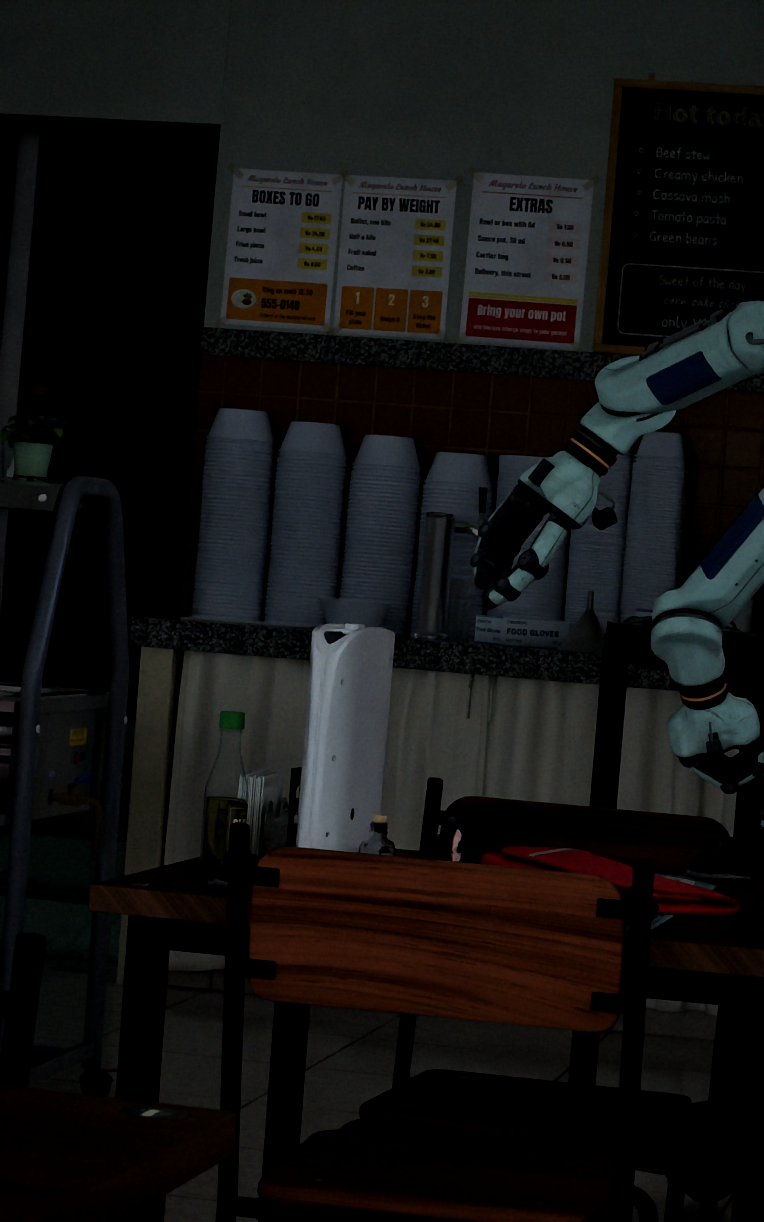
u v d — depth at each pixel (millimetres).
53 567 5987
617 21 8585
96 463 10041
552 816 4336
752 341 3550
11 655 10091
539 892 3331
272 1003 8102
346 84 8694
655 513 8404
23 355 10091
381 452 8491
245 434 8545
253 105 8733
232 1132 2140
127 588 10026
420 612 8210
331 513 8529
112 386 10033
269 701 8146
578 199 8599
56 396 10068
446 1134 3940
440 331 8654
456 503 8446
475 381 8636
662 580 8391
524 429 8617
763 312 3580
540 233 8614
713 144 8538
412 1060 7344
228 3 8737
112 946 8642
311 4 8709
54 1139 1990
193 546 8752
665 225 8557
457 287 8649
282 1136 4233
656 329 8561
